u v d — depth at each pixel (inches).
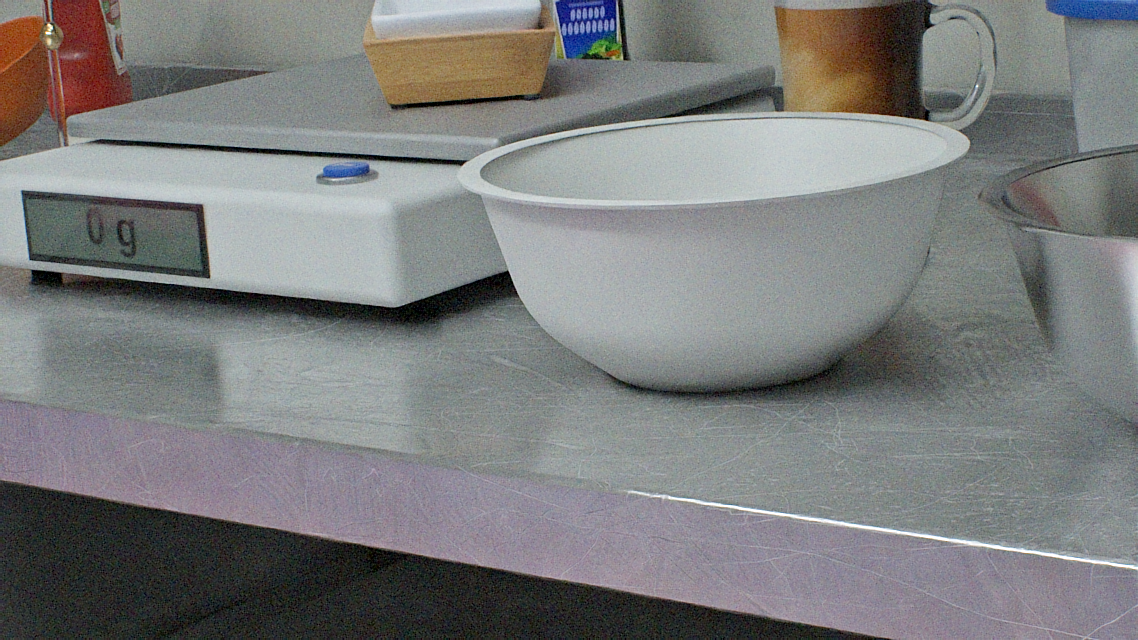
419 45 51.94
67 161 52.95
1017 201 37.94
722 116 45.63
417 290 46.69
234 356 45.58
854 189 38.38
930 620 33.62
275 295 50.31
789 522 34.65
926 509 34.34
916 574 33.60
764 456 37.28
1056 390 39.64
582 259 39.35
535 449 38.46
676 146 45.50
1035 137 58.09
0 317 50.09
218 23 73.50
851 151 44.53
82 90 66.19
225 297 50.45
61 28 66.07
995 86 59.09
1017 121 58.27
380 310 48.36
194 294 50.92
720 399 40.50
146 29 75.31
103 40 66.25
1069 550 32.33
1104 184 39.48
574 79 55.20
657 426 39.23
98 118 54.65
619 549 36.53
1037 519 33.61
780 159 45.24
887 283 40.09
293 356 45.27
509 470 37.55
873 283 39.81
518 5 55.27
